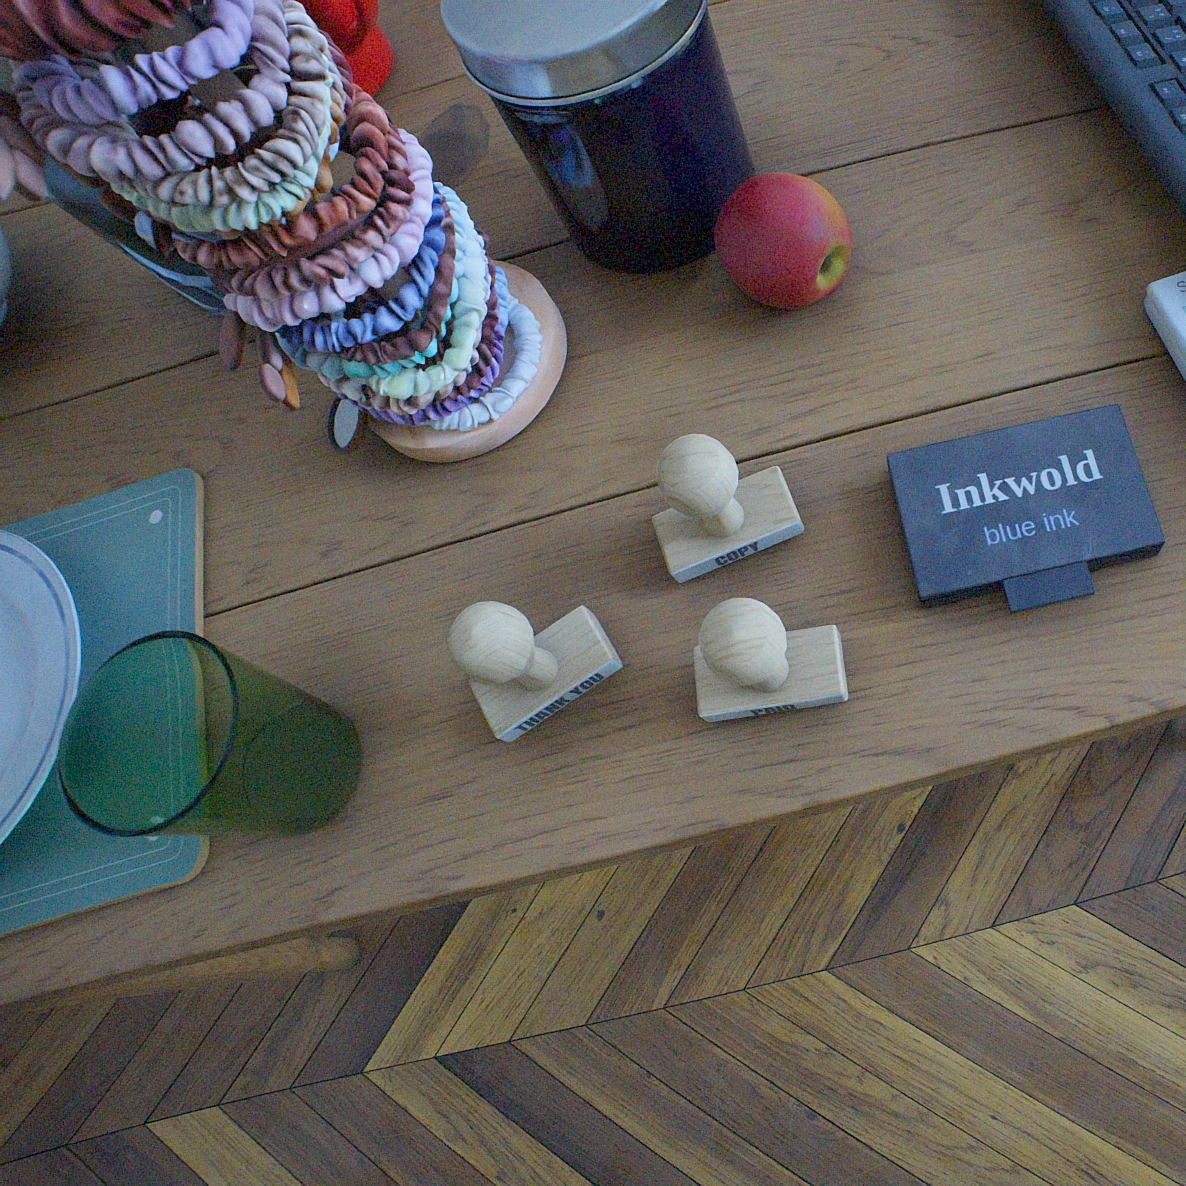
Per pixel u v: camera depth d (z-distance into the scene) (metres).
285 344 0.365
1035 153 0.475
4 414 0.472
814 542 0.411
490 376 0.413
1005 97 0.490
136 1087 1.050
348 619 0.415
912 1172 0.974
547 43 0.334
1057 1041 1.010
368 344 0.360
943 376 0.434
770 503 0.398
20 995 0.367
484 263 0.376
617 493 0.426
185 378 0.470
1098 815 1.088
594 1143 1.002
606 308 0.461
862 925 1.066
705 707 0.371
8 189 0.234
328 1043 1.055
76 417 0.468
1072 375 0.431
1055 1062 1.002
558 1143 1.004
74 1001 0.714
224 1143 1.023
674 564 0.392
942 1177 0.970
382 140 0.311
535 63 0.334
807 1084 1.012
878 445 0.424
